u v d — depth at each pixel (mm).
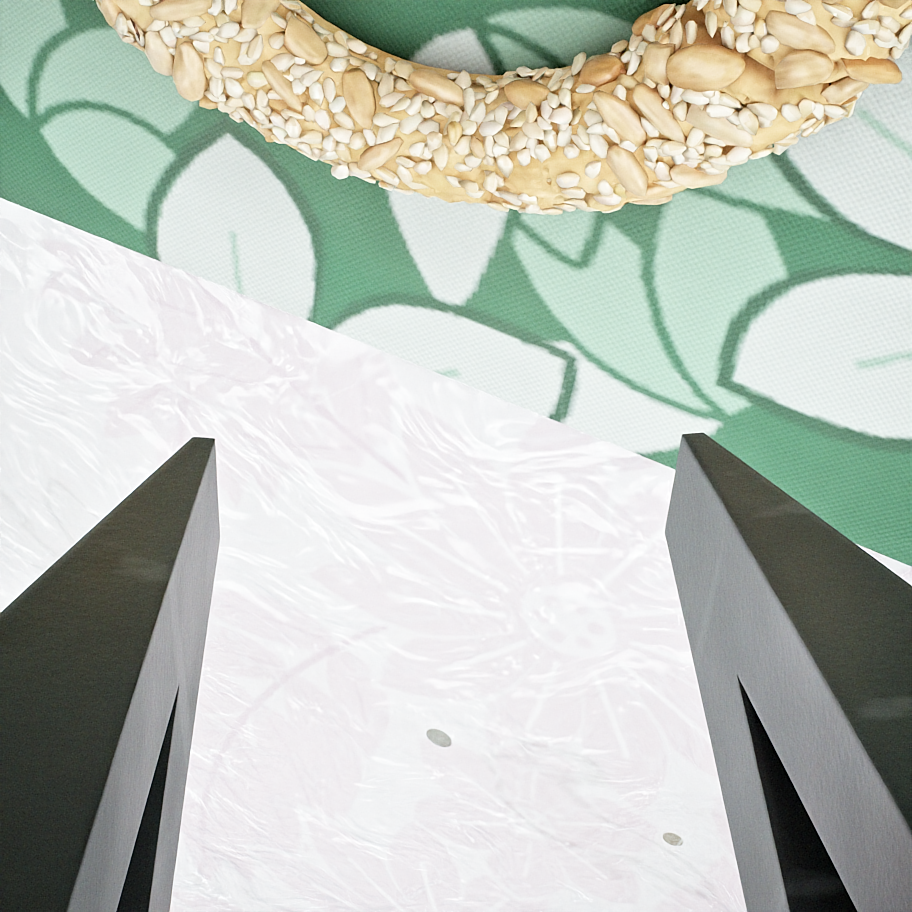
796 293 250
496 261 266
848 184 235
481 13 239
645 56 219
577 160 232
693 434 133
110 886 99
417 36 246
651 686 318
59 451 340
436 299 276
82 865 91
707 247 251
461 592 321
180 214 286
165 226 289
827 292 248
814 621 111
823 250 243
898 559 274
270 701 367
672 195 247
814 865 117
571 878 367
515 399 284
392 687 347
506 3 237
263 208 278
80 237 301
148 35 244
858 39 204
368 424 303
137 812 107
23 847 91
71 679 104
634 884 360
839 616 112
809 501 274
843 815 104
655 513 291
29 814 93
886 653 108
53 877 89
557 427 287
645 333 265
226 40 243
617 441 281
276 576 339
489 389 284
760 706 119
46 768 97
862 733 101
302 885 411
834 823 106
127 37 248
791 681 112
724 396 267
